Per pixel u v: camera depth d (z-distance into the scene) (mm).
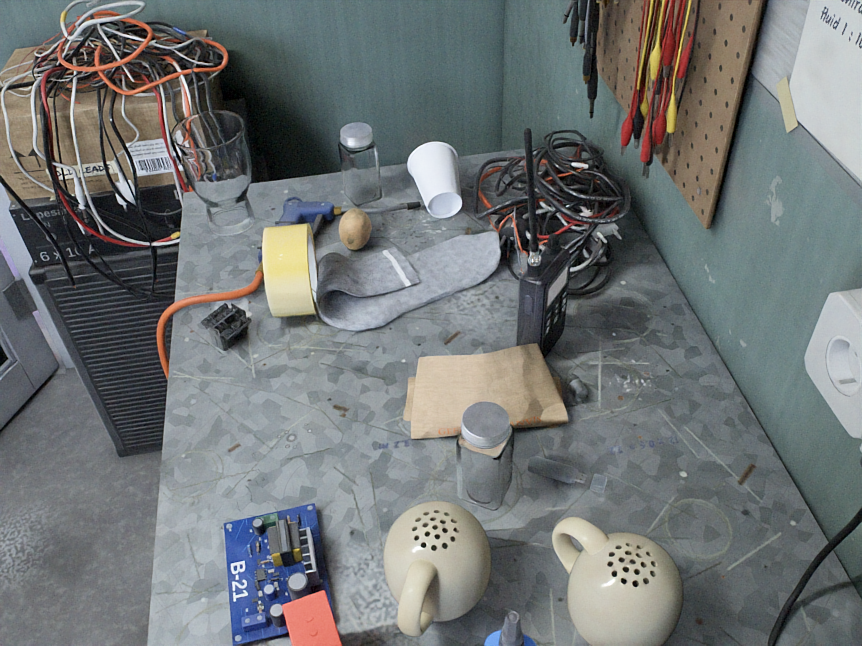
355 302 964
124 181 1371
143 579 1647
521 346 821
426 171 1080
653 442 811
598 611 609
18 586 1645
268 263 891
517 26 1560
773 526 738
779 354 769
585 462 797
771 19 700
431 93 1741
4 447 1907
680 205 943
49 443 1911
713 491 767
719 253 863
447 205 1083
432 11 1619
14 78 1296
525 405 810
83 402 2000
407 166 1184
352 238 1022
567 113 1326
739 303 835
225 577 723
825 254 671
